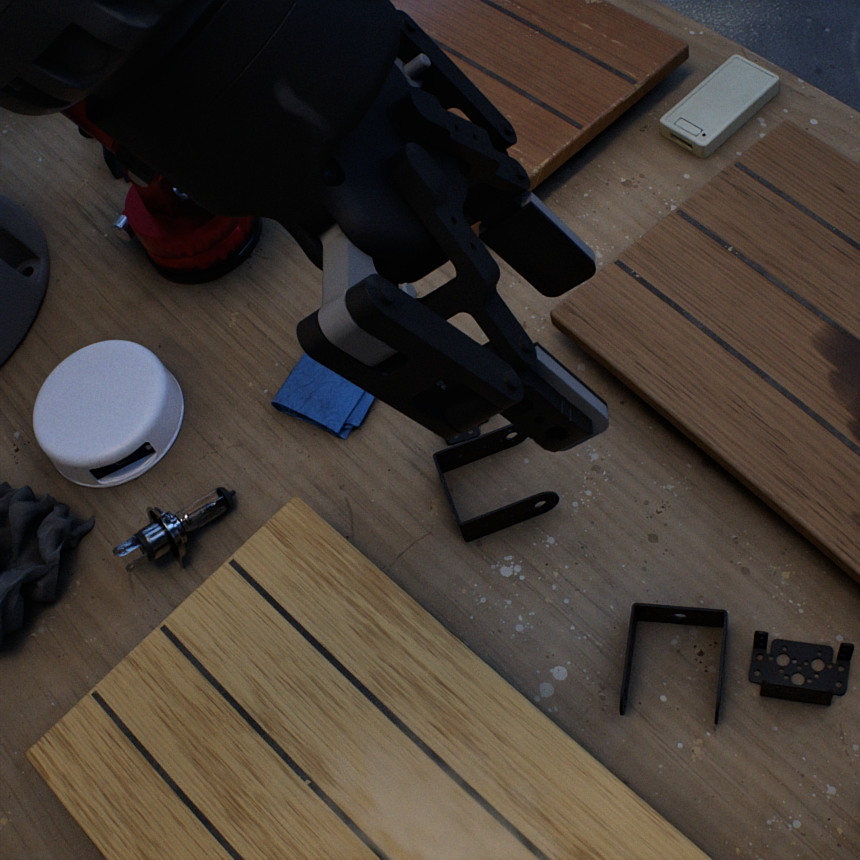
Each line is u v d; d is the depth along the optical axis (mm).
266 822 682
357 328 294
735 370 765
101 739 730
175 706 731
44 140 1081
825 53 1915
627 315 803
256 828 682
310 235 312
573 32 949
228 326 920
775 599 723
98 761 723
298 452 850
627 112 945
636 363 783
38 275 977
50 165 1061
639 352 787
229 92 281
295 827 677
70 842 739
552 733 674
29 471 893
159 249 920
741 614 723
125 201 934
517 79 935
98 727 734
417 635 721
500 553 779
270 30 278
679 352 780
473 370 311
